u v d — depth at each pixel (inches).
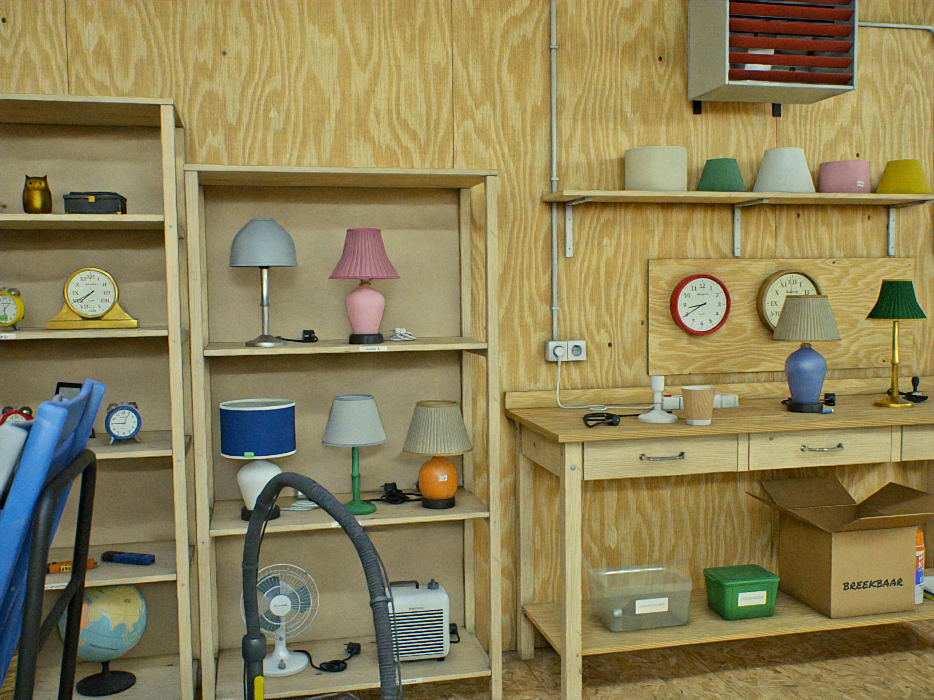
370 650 121.34
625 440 110.10
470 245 125.28
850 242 140.17
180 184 116.44
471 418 126.89
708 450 112.60
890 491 134.61
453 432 113.33
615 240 131.81
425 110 124.57
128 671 115.56
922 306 143.72
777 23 119.74
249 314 120.42
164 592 120.42
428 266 125.22
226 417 107.97
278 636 115.89
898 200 133.34
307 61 120.73
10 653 70.57
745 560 139.87
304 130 121.23
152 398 118.45
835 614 121.93
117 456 103.31
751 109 135.10
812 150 137.73
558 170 129.25
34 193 104.52
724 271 135.33
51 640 117.72
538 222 129.11
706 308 133.46
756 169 135.92
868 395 139.88
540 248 129.43
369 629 126.80
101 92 115.46
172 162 102.42
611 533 134.72
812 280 136.57
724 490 138.30
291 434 110.13
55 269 114.86
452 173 109.33
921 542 126.99
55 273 114.89
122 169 115.80
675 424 113.42
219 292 119.40
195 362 104.41
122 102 100.77
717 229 135.19
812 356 121.62
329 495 73.09
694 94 126.97
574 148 129.55
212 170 103.32
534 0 126.86
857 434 117.05
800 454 115.44
